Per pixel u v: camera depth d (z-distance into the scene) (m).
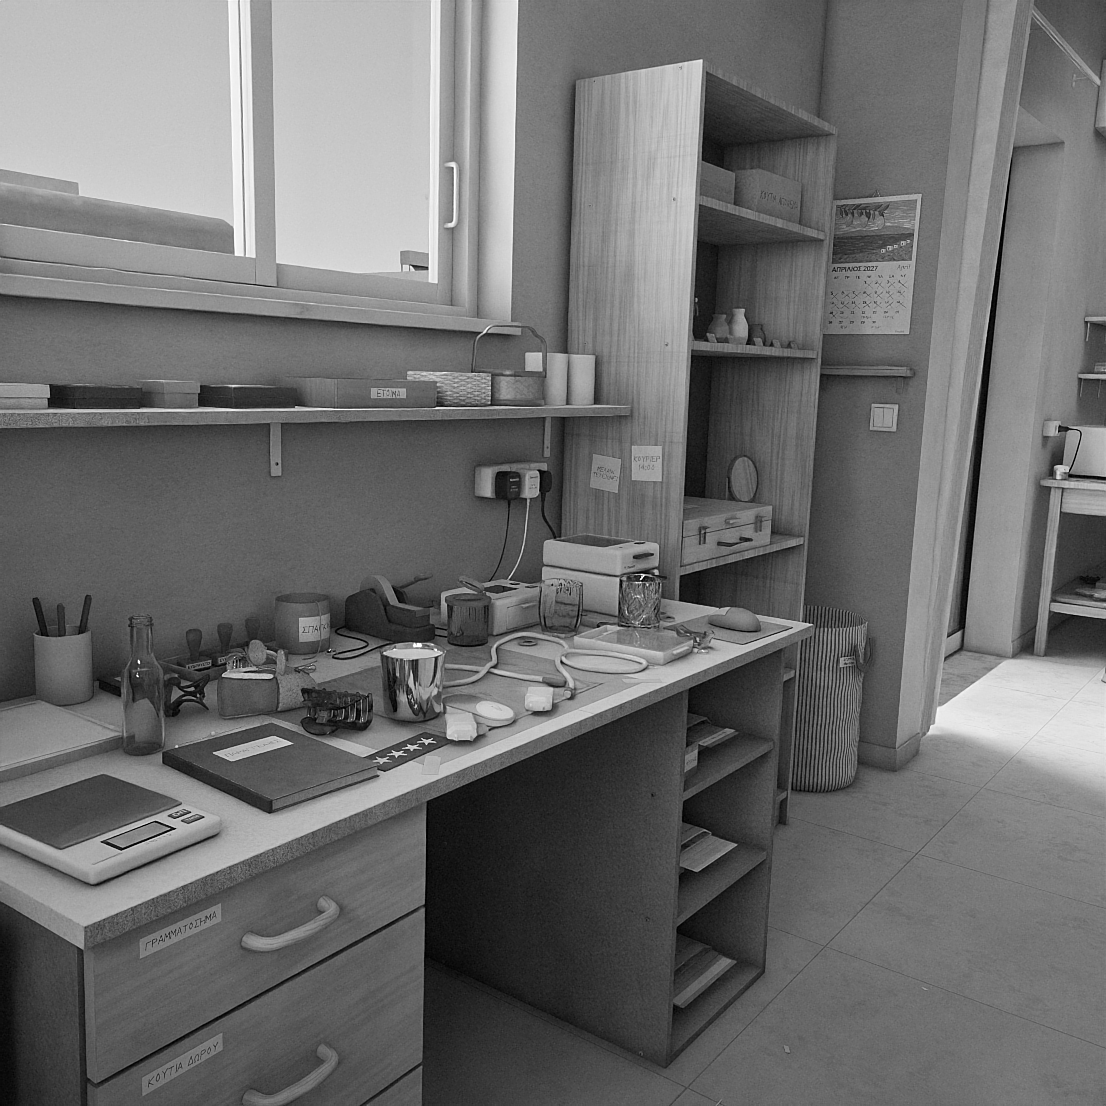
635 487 2.350
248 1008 1.079
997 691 4.355
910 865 2.761
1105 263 5.477
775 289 2.821
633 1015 1.953
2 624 1.484
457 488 2.198
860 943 2.372
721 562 2.488
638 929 1.925
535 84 2.243
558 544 2.167
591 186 2.332
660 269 2.255
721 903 2.267
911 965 2.292
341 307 1.856
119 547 1.609
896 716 3.402
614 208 2.304
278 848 1.067
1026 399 4.732
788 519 2.871
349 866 1.168
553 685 1.630
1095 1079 1.947
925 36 3.132
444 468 2.159
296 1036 1.136
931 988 2.209
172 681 1.425
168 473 1.659
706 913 2.292
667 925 1.887
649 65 2.567
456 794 2.155
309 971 1.140
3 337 1.439
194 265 1.767
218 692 1.437
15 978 1.009
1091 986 2.243
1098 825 3.061
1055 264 4.680
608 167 2.302
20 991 1.006
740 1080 1.900
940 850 2.856
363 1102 1.233
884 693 3.416
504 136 2.226
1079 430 4.877
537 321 2.342
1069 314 5.003
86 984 0.944
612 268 2.323
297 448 1.854
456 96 2.244
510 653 1.811
